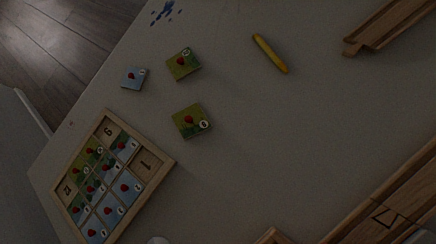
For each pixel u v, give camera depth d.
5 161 0.869
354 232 0.264
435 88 0.265
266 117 0.356
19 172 0.865
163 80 0.485
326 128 0.311
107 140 0.524
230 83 0.402
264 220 0.323
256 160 0.348
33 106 1.622
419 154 0.252
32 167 0.667
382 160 0.274
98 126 0.547
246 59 0.397
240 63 0.401
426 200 0.241
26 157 0.991
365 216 0.264
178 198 0.401
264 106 0.362
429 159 0.248
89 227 0.479
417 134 0.263
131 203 0.437
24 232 0.638
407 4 0.290
